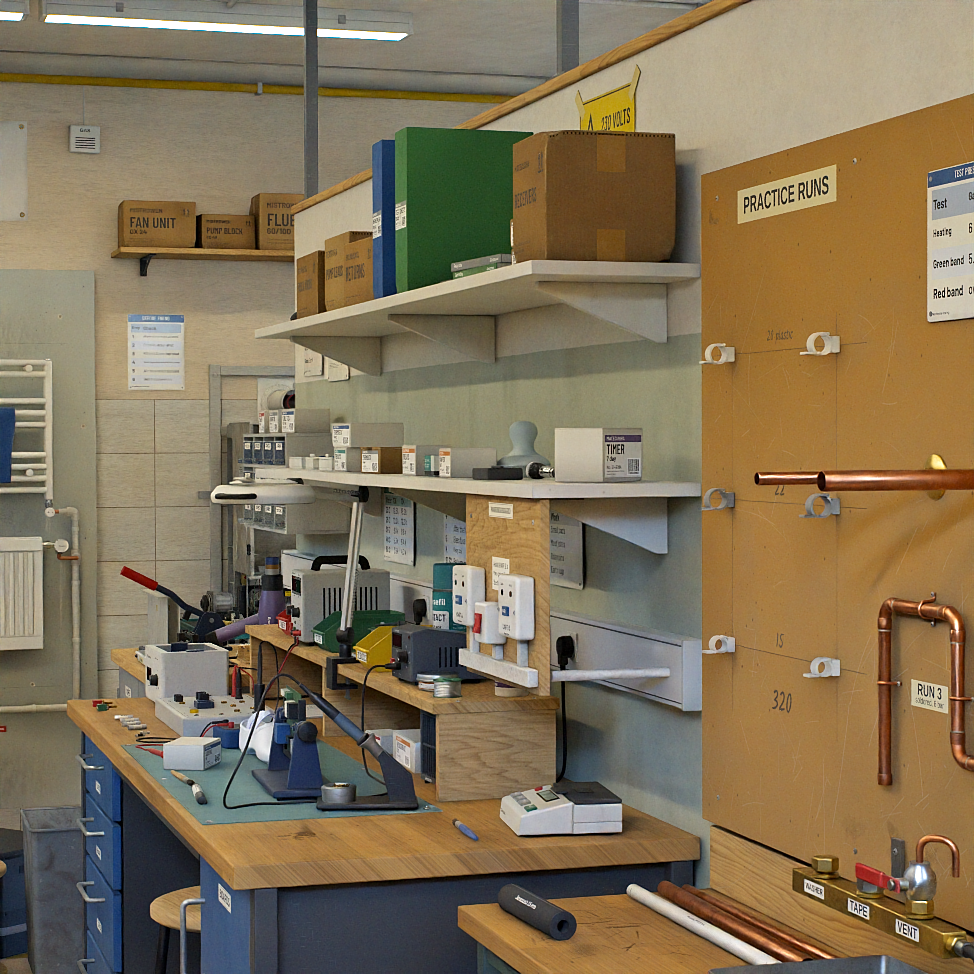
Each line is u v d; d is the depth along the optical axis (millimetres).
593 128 3613
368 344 4962
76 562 7935
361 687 4318
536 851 3124
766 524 2902
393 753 3977
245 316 8191
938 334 2455
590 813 3208
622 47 3462
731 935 2743
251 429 7734
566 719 3781
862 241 2630
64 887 5727
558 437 3237
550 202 3131
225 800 3397
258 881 3004
